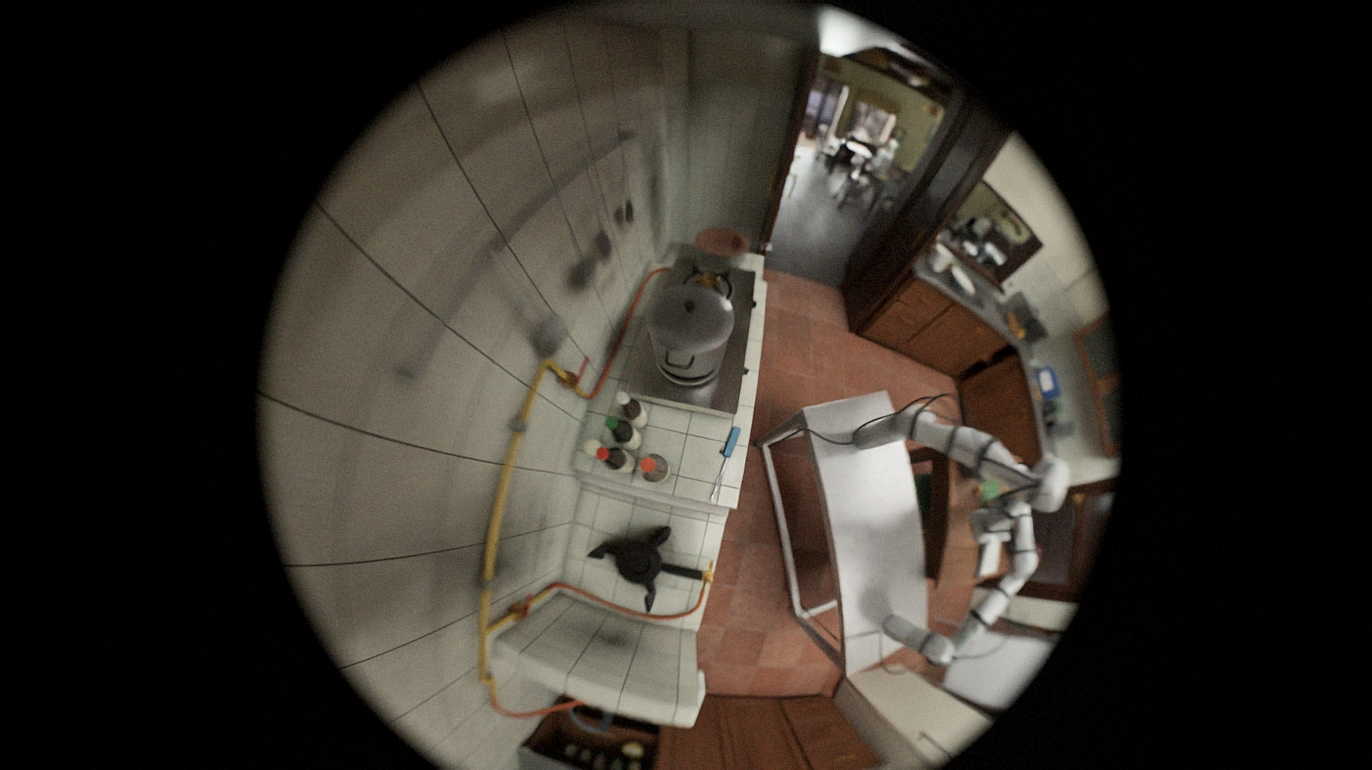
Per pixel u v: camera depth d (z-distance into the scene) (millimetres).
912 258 985
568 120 278
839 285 2015
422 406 254
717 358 706
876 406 877
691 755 498
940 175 564
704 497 798
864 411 870
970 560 577
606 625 684
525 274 409
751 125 838
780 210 2422
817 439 837
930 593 1162
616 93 330
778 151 961
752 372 933
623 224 735
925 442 499
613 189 581
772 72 485
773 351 1760
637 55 261
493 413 425
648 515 917
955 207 555
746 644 1163
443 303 249
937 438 455
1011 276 801
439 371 276
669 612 798
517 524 542
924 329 1370
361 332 131
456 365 309
